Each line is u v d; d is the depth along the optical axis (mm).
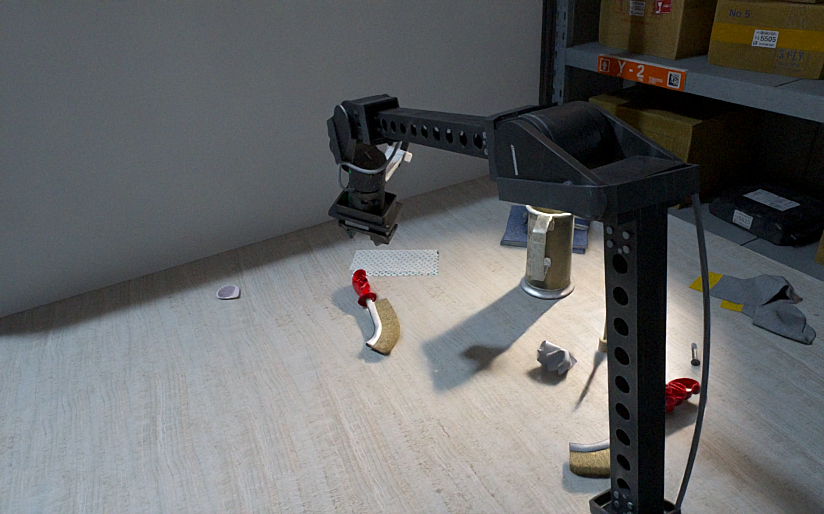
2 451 970
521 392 1000
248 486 872
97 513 850
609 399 499
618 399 488
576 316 1172
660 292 445
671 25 1681
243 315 1262
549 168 440
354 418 977
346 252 1469
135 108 1280
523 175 472
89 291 1398
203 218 1456
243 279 1393
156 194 1378
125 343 1206
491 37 1629
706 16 1680
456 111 1677
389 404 999
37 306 1355
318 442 937
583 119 466
